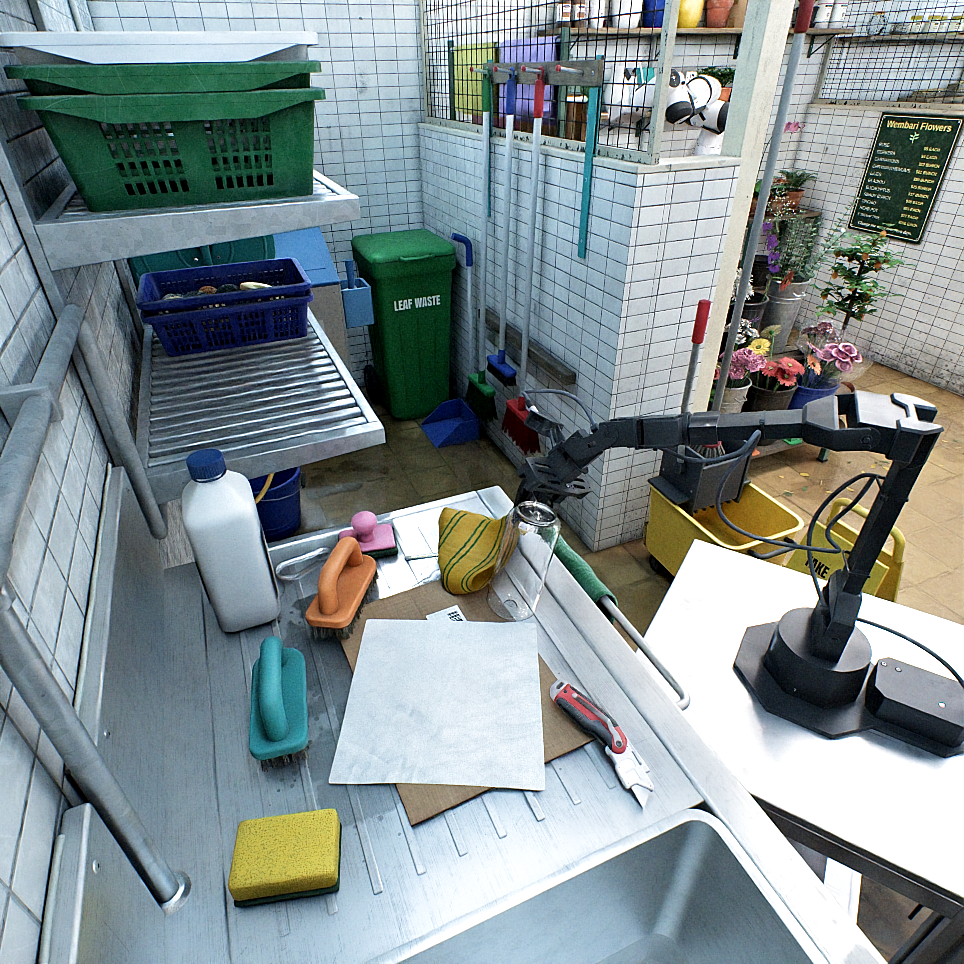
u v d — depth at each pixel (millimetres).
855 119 3525
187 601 943
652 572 2225
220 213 817
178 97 755
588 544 2339
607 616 1034
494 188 2384
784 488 2648
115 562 723
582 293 1980
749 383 2442
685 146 3592
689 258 1807
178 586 970
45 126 742
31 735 462
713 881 675
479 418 3125
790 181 3638
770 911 595
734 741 856
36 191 877
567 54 2025
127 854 544
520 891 605
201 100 764
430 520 1108
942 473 2724
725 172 1706
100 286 1186
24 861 409
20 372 631
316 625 845
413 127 2985
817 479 2701
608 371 1944
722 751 843
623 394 1977
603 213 1781
